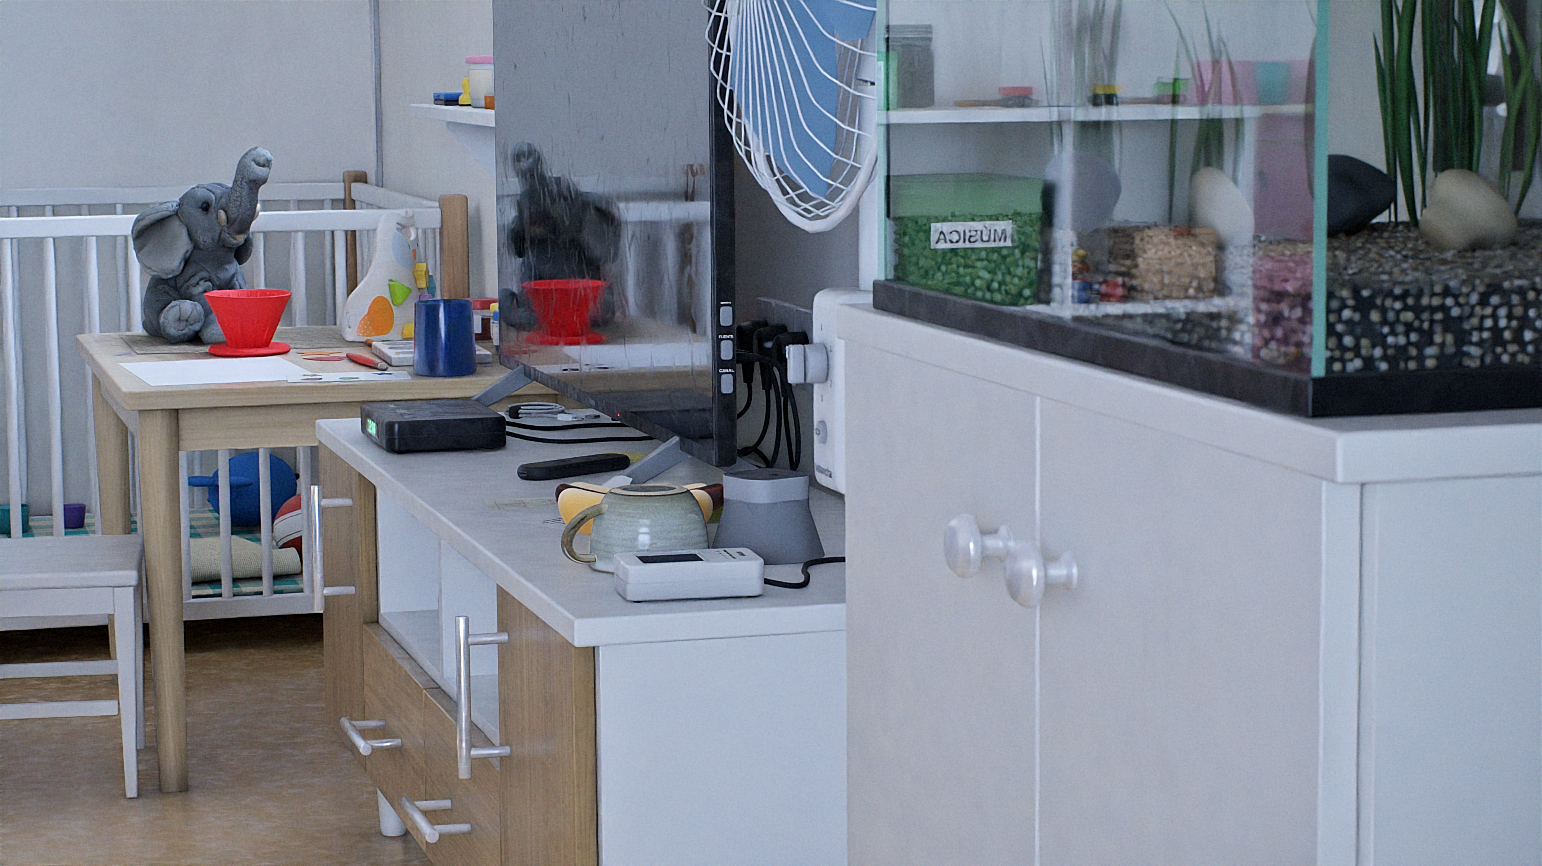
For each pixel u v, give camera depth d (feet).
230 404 12.800
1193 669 4.890
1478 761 4.509
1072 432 5.330
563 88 11.123
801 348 7.297
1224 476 4.749
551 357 11.499
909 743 6.228
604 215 10.612
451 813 9.789
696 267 9.503
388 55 18.563
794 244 10.857
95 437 15.142
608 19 10.439
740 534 8.812
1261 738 4.664
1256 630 4.664
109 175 18.838
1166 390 4.943
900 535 6.226
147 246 14.606
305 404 12.976
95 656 15.909
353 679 11.600
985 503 5.753
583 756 8.088
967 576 5.614
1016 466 5.592
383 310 14.623
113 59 18.768
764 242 11.207
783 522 8.807
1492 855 4.533
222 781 13.201
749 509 8.814
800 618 8.152
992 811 5.787
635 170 10.175
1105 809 5.261
